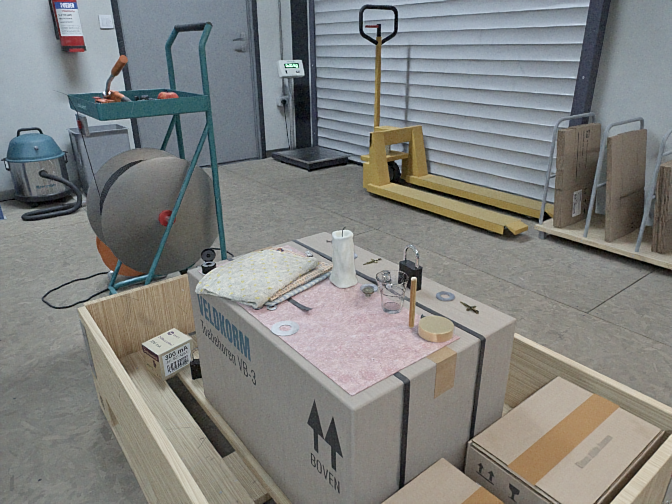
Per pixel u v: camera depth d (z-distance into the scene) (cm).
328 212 309.3
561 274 223.4
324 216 302.2
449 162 348.3
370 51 383.0
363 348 82.9
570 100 270.9
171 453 83.9
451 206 290.1
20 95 329.0
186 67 395.6
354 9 385.2
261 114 441.8
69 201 337.9
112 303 136.7
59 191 327.6
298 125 469.7
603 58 257.1
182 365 136.8
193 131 414.9
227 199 337.8
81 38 327.7
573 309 194.2
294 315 93.3
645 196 257.4
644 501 79.9
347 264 102.0
